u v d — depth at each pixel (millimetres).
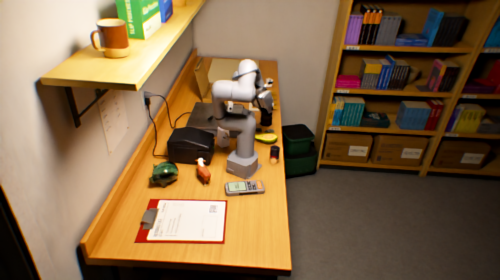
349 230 2551
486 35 2467
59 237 1068
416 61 2879
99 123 1272
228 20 2800
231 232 1296
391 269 2288
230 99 1326
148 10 1208
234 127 1481
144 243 1242
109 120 1347
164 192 1471
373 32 2502
